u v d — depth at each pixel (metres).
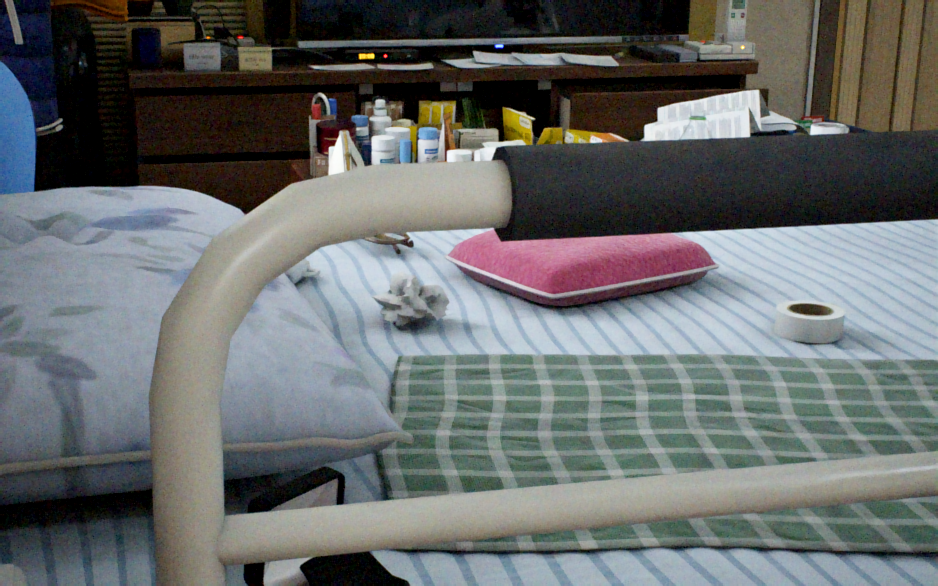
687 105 3.086
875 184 0.484
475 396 1.062
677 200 0.467
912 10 4.689
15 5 2.697
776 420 1.026
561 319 1.257
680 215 0.471
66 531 0.845
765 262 1.444
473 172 0.457
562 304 1.275
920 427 1.018
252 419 0.836
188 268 0.976
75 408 0.815
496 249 1.331
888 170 0.485
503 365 1.128
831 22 4.538
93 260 0.959
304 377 0.859
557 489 0.501
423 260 1.445
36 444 0.807
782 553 0.831
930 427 1.018
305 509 0.482
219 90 3.921
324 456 0.852
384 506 0.485
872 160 0.484
